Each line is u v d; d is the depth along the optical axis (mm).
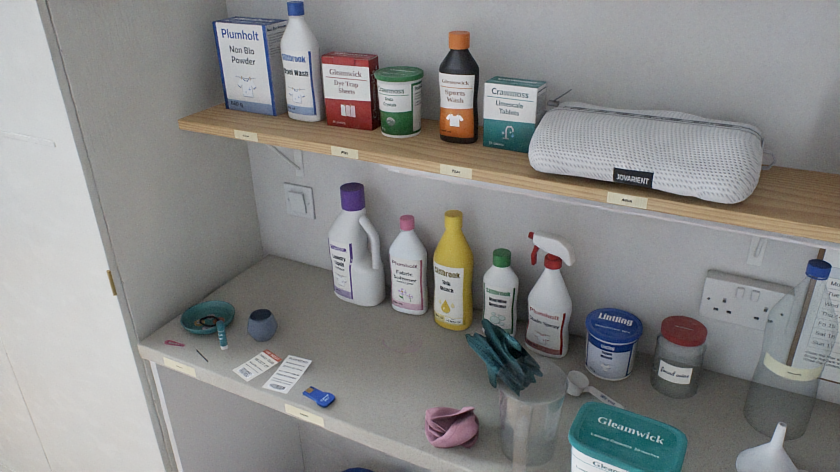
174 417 1539
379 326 1452
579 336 1402
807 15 980
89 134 1240
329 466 2051
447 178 1145
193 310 1493
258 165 1650
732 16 1026
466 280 1374
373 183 1501
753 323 1180
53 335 1581
